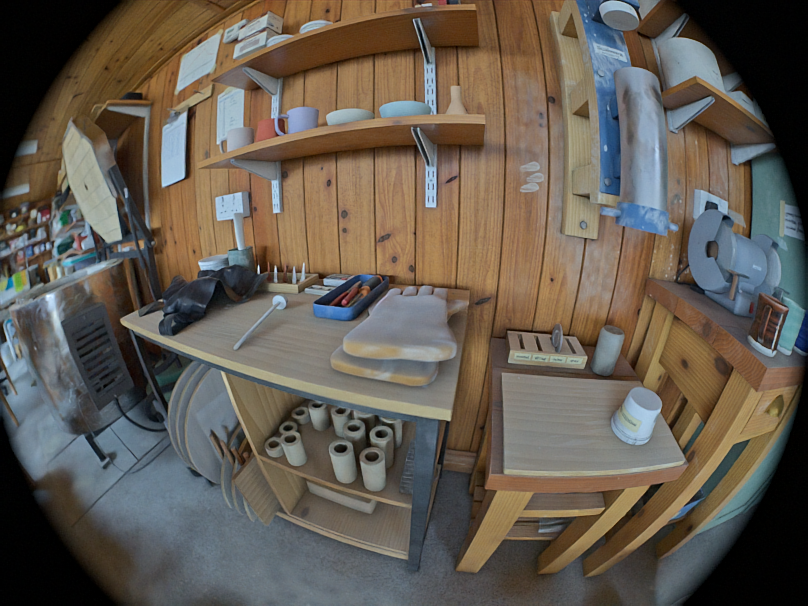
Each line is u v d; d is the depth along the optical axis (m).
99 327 0.743
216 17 0.537
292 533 0.707
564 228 0.586
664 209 0.258
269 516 0.678
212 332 0.493
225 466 0.697
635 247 0.567
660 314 0.525
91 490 0.509
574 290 0.662
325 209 0.775
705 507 0.298
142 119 0.845
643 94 0.205
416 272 0.770
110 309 0.819
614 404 0.435
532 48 0.458
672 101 0.324
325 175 0.738
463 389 0.861
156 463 0.833
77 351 0.620
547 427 0.412
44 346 0.464
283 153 0.630
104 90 0.585
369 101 0.629
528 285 0.696
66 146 0.524
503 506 0.416
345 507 0.756
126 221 0.930
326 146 0.608
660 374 0.542
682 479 0.289
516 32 0.449
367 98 0.626
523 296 0.710
